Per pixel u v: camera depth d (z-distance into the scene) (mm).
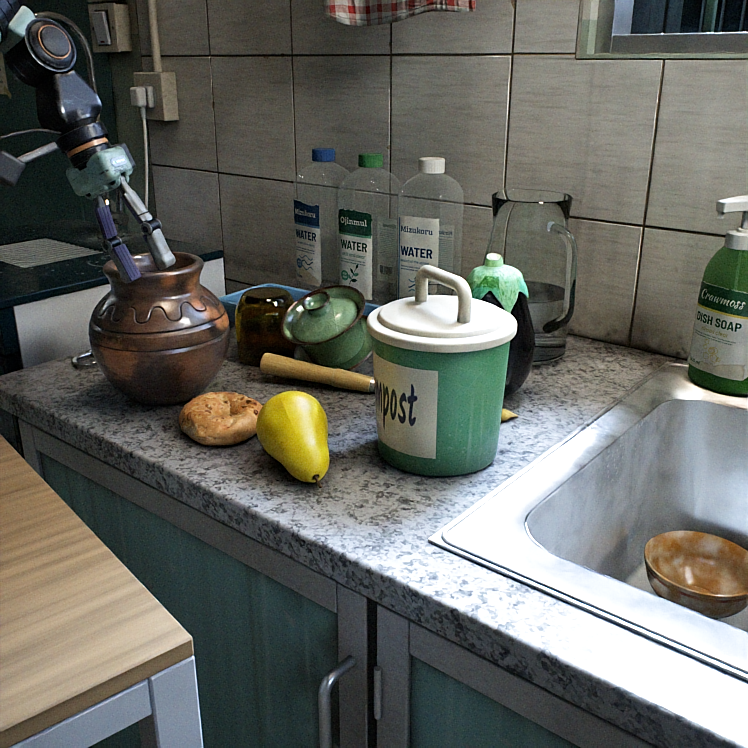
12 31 684
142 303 814
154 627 533
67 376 957
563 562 597
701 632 524
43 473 961
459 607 553
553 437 802
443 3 1006
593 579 578
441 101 1127
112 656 507
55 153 1821
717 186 926
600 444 780
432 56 1117
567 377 953
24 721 460
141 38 1500
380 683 648
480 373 689
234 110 1395
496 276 841
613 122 982
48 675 491
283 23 1271
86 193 749
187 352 822
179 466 745
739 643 514
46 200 1902
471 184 1134
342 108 1243
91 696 485
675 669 497
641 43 963
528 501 680
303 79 1277
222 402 830
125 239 1295
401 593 582
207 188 1499
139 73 1479
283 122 1330
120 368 822
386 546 622
